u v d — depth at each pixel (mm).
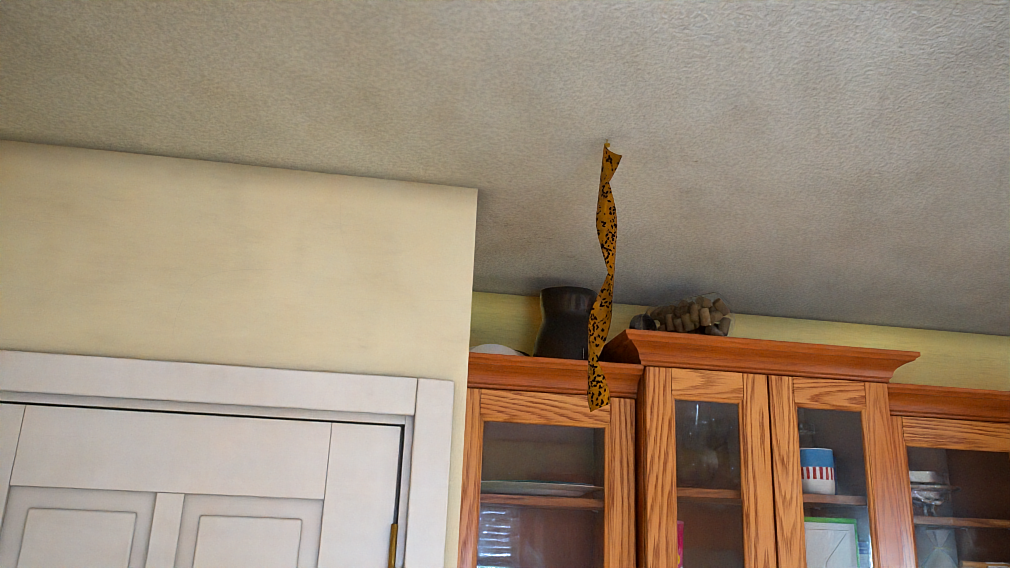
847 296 1994
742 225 1566
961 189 1369
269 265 1345
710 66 1040
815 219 1523
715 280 1911
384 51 1036
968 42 968
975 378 2255
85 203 1322
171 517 1216
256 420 1275
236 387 1267
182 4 957
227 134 1278
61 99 1190
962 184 1350
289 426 1281
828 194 1410
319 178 1401
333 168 1386
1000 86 1058
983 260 1704
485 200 1496
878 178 1340
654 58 1027
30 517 1187
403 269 1381
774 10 924
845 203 1445
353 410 1288
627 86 1094
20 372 1221
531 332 2077
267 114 1210
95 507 1211
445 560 1262
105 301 1285
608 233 1170
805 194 1414
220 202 1360
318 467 1271
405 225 1404
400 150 1309
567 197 1468
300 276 1348
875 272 1808
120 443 1233
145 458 1233
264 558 1224
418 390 1313
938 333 2275
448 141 1272
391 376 1314
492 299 2084
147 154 1361
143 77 1121
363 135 1263
